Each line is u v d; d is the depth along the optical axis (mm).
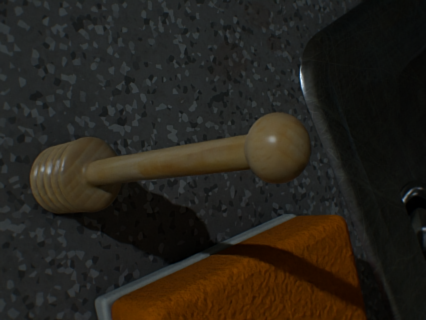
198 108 231
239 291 190
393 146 586
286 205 256
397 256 295
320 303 212
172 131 223
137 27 218
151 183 215
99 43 208
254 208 244
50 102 195
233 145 117
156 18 223
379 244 285
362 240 283
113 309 187
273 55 259
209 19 239
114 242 204
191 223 225
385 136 298
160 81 222
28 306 185
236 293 189
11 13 190
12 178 185
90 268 198
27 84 191
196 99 231
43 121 193
